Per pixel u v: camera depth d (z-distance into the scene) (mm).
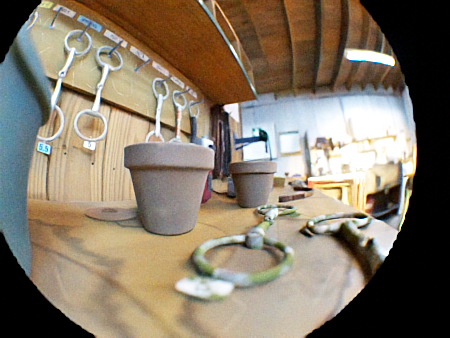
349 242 78
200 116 721
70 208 196
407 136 981
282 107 2764
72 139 268
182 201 157
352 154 1933
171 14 358
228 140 943
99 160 323
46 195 201
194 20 386
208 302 54
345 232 86
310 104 2476
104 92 322
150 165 144
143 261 94
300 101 2587
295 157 2513
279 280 65
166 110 520
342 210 177
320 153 1666
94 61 291
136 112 417
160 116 493
